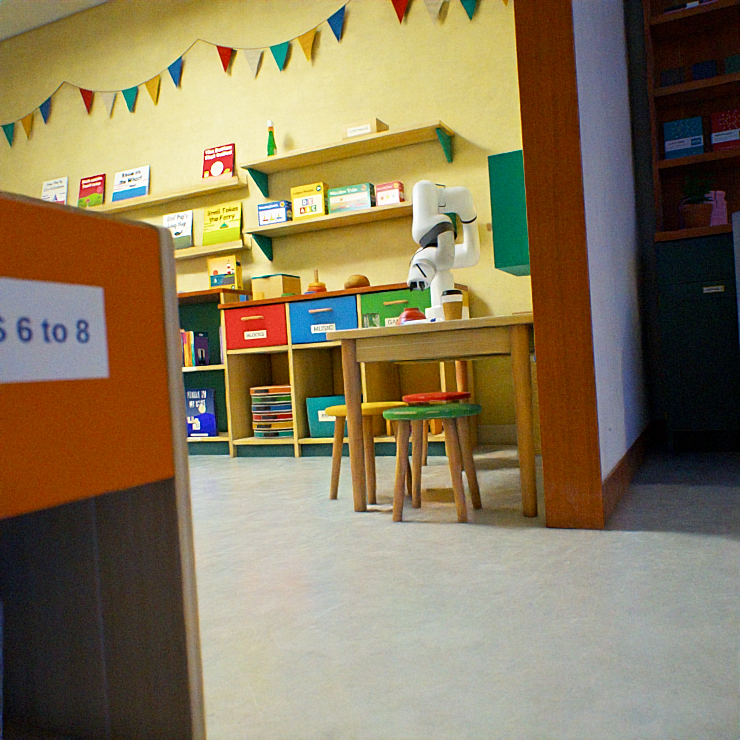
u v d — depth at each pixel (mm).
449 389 3239
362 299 3348
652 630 1056
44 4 4508
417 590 1316
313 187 3797
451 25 3572
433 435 3293
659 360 3217
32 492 491
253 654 1062
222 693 937
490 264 3530
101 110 4569
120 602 655
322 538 1776
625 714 815
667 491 2090
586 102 1867
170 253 632
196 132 4258
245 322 3631
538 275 1724
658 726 785
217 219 4185
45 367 506
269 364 4045
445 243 2131
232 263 3995
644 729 780
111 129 4539
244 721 857
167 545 629
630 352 2542
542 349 1726
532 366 3037
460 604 1224
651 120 2979
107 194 4572
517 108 3447
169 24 4315
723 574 1295
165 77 4342
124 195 4447
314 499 2332
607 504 1760
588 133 1869
